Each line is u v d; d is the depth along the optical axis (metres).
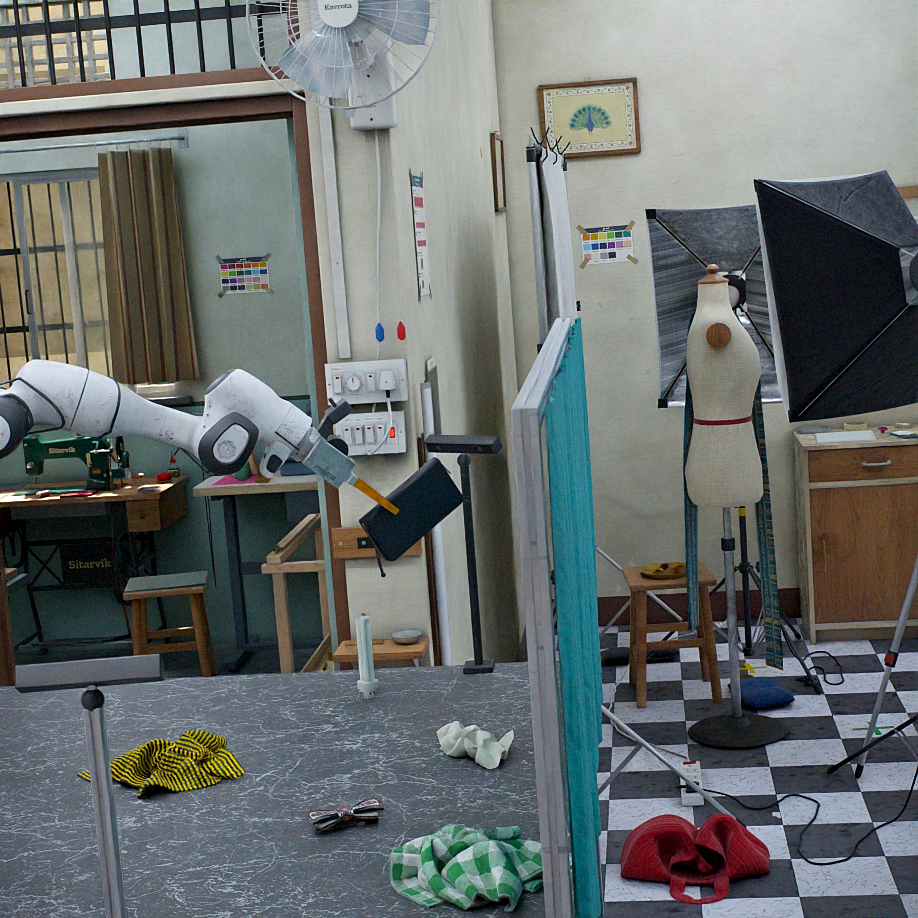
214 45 6.932
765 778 5.136
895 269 4.556
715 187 6.806
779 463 6.950
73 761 2.957
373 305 3.851
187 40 6.941
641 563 7.076
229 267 7.066
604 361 6.962
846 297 4.640
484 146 6.127
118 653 7.286
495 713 3.057
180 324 7.072
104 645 7.386
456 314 4.918
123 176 6.992
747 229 5.786
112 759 2.952
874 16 6.639
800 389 4.728
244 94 3.809
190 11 3.882
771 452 6.946
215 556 7.270
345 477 2.934
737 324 5.275
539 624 1.867
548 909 1.910
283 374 7.114
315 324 3.917
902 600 6.546
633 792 5.098
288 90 3.456
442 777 2.729
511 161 6.876
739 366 5.252
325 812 2.528
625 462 7.017
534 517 1.849
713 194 6.811
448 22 5.149
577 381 2.843
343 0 3.371
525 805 2.573
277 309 7.074
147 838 2.550
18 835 2.605
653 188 6.832
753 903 4.237
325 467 2.924
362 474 3.914
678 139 6.792
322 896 2.281
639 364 6.948
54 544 7.213
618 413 6.989
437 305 4.482
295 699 3.244
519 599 6.525
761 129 6.752
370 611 3.963
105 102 3.844
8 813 2.710
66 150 7.065
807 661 6.377
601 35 6.761
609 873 4.494
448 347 4.675
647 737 5.612
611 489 7.041
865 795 4.930
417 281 4.114
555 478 1.857
